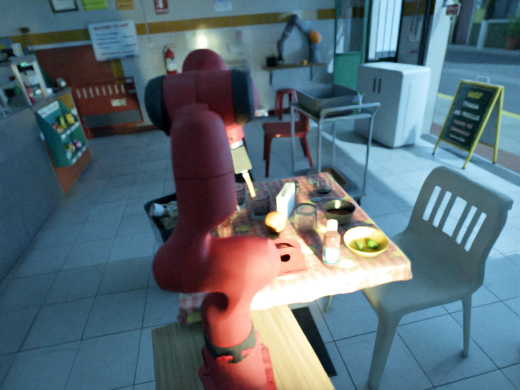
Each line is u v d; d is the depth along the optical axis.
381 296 1.238
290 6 4.708
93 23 4.309
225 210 0.564
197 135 0.514
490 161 3.267
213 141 0.524
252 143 4.248
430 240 1.461
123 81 4.742
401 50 4.071
